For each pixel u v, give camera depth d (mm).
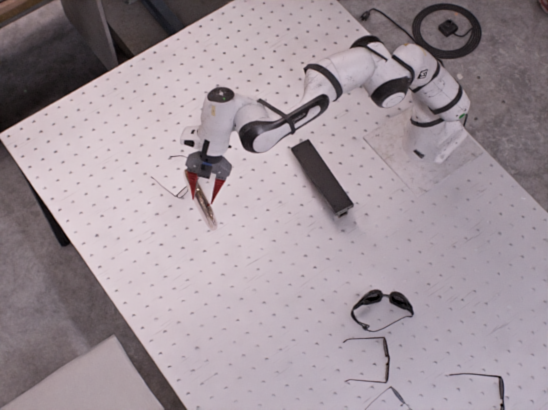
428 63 2600
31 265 3870
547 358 2772
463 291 2881
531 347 2789
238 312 2864
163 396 3589
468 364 2768
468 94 4234
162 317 2862
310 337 2820
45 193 3082
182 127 3196
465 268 2918
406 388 2737
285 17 3418
